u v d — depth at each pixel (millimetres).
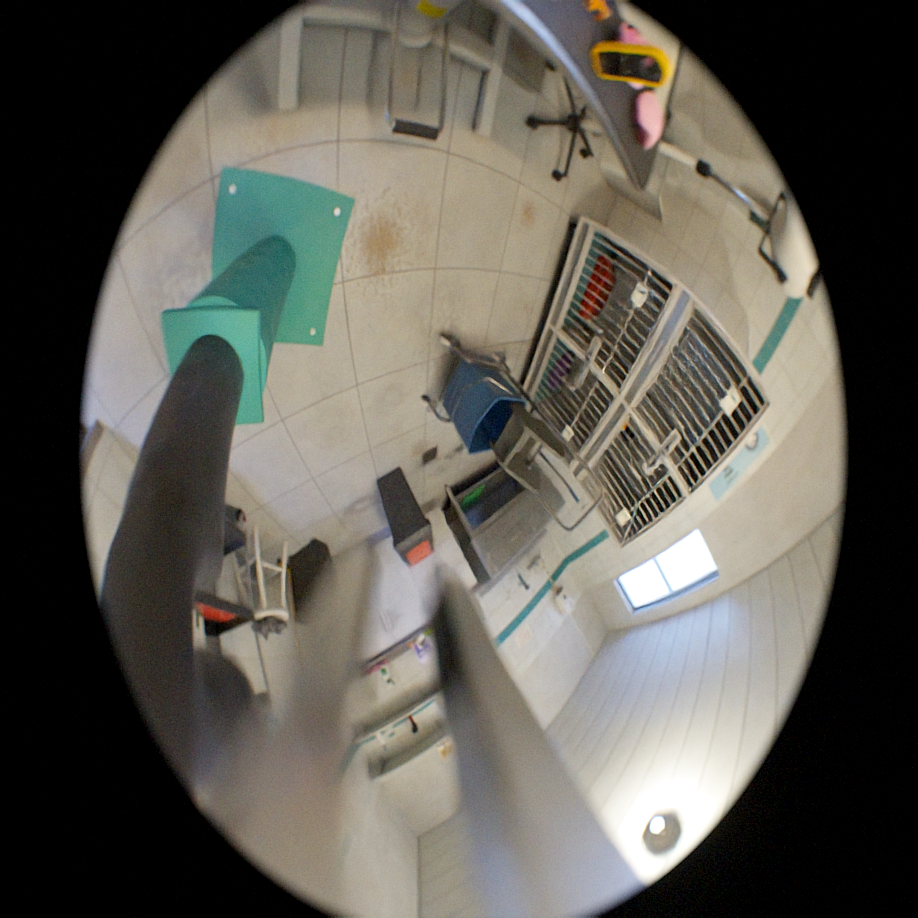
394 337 858
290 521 1055
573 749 938
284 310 476
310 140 215
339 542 1581
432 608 59
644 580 1579
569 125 391
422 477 1780
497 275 945
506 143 478
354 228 479
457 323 1017
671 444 758
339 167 321
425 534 1261
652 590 1489
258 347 160
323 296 548
